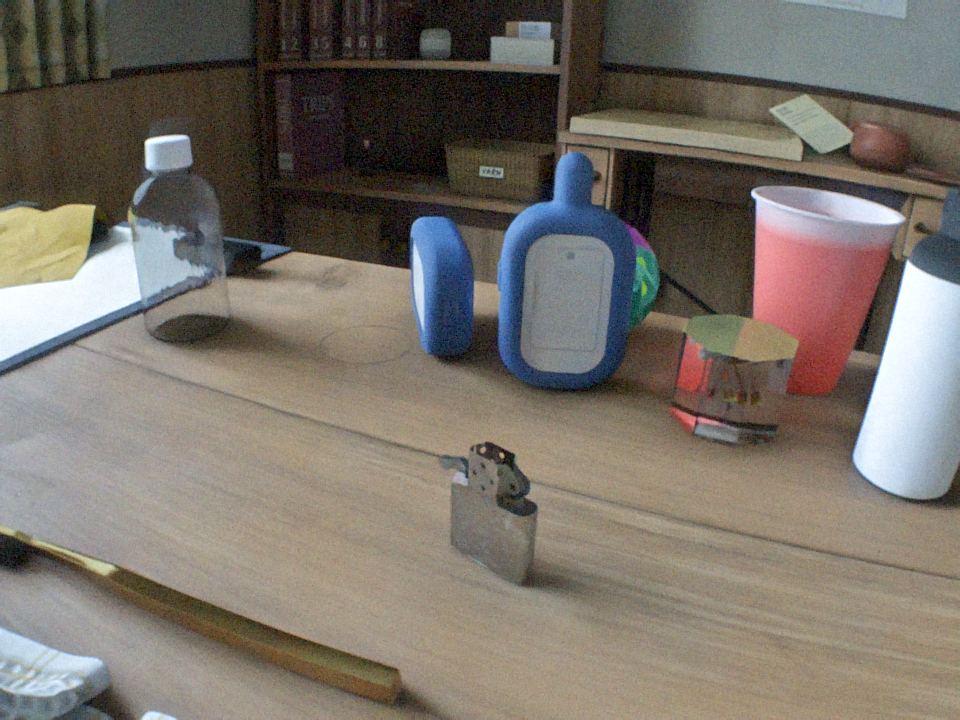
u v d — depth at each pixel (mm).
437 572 251
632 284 360
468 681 204
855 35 1371
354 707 192
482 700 197
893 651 207
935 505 286
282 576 244
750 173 1292
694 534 274
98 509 271
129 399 362
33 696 157
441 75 1823
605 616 232
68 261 585
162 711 182
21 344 415
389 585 244
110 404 356
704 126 1317
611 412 369
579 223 345
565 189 345
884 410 293
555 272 359
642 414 367
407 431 345
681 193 1404
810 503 292
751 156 1198
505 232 1620
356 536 268
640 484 307
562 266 358
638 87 1636
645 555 262
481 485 239
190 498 284
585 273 358
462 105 1834
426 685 202
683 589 244
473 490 243
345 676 194
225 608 227
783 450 334
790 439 345
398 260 1766
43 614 211
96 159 1343
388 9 1568
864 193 1501
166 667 199
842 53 1401
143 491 286
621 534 274
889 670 199
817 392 391
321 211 1815
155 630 213
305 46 1711
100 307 482
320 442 332
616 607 236
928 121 1369
